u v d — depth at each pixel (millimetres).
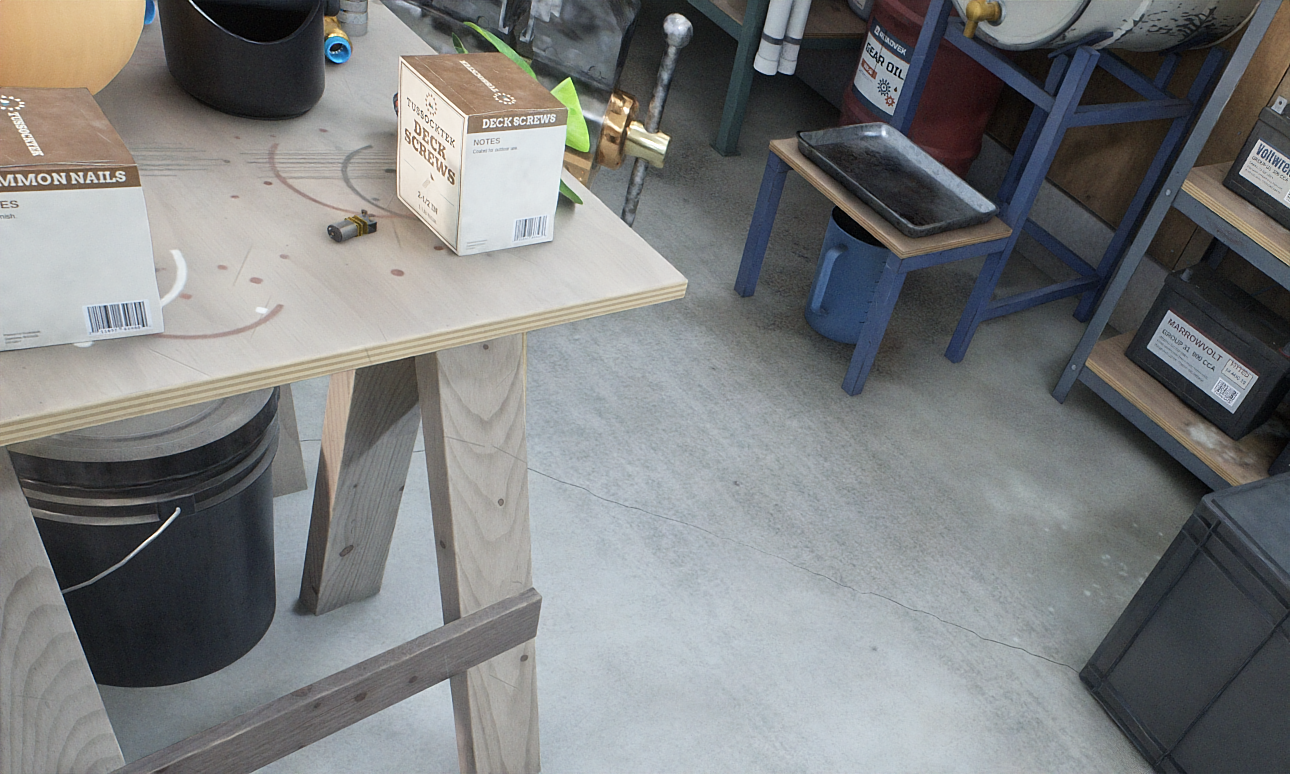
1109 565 2102
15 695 821
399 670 1092
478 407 1024
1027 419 2355
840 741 1582
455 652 1144
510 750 1313
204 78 799
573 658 1516
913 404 2240
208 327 672
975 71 2471
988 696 1749
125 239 604
